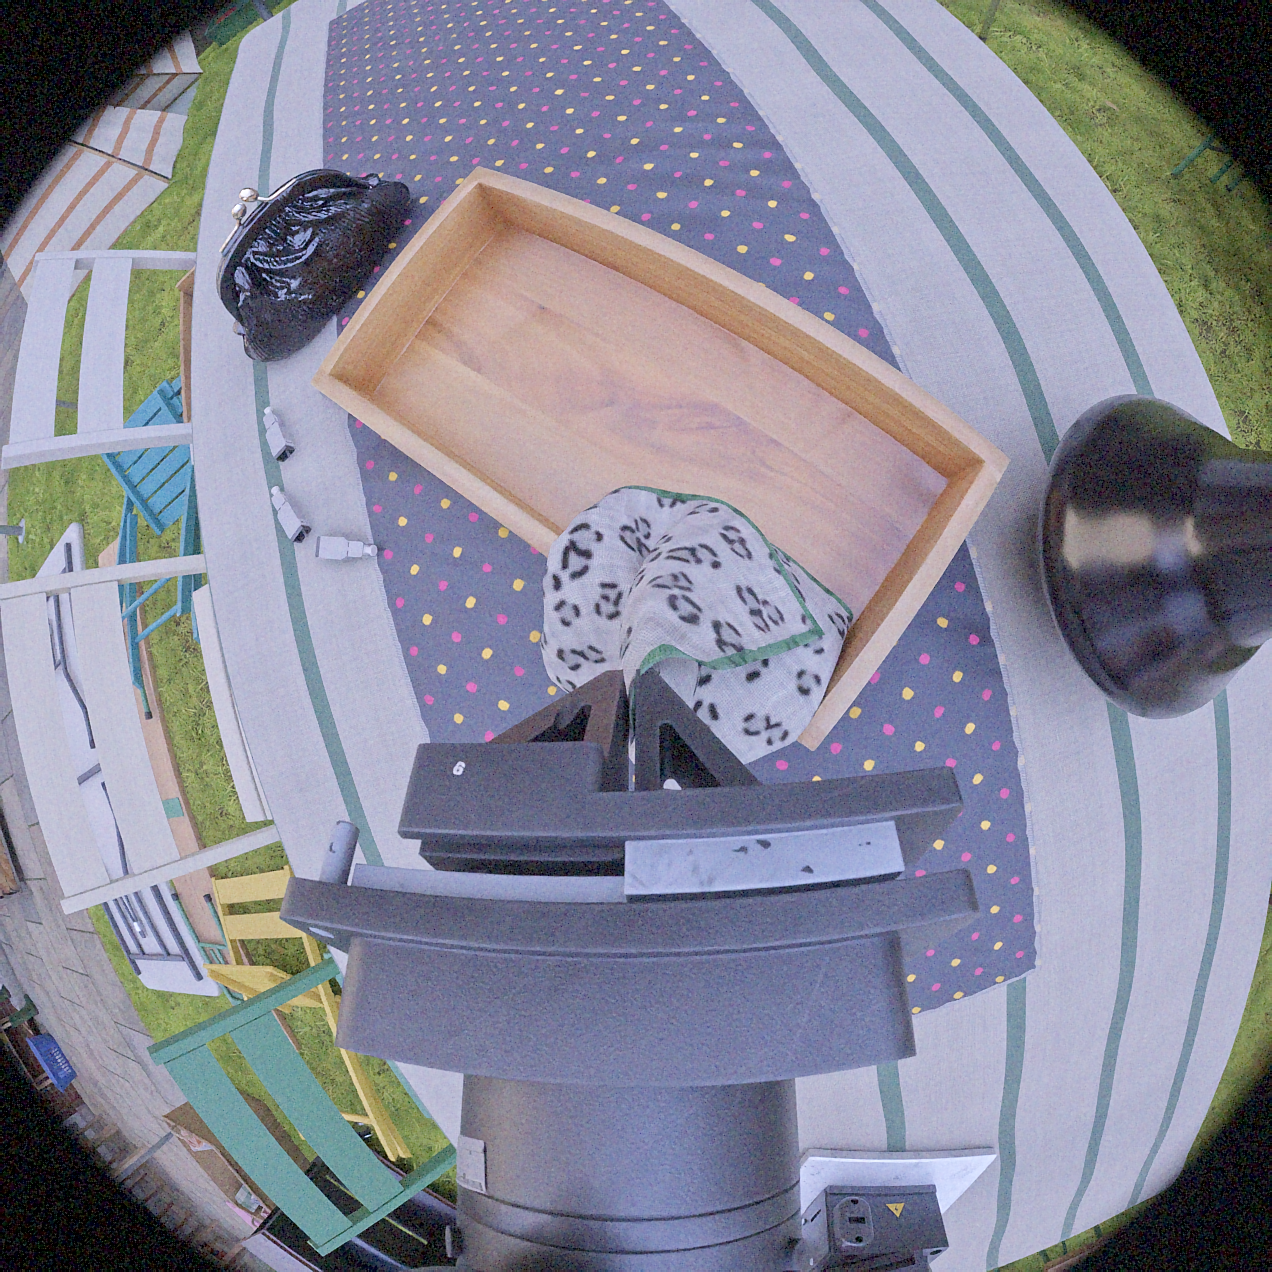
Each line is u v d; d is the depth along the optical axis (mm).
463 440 275
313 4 302
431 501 292
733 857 75
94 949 1580
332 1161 470
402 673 301
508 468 272
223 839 1278
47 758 407
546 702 288
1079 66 725
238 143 314
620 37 256
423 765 86
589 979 65
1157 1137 224
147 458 1099
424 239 231
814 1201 267
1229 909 219
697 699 211
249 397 313
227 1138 382
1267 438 755
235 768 705
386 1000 63
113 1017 1638
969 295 240
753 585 206
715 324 252
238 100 315
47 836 382
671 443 259
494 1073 56
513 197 228
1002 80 208
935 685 256
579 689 123
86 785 1379
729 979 64
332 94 297
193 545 1014
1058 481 180
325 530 306
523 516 229
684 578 181
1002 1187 255
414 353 278
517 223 260
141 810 501
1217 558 120
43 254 374
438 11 277
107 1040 1722
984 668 251
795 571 243
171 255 580
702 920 67
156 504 1191
